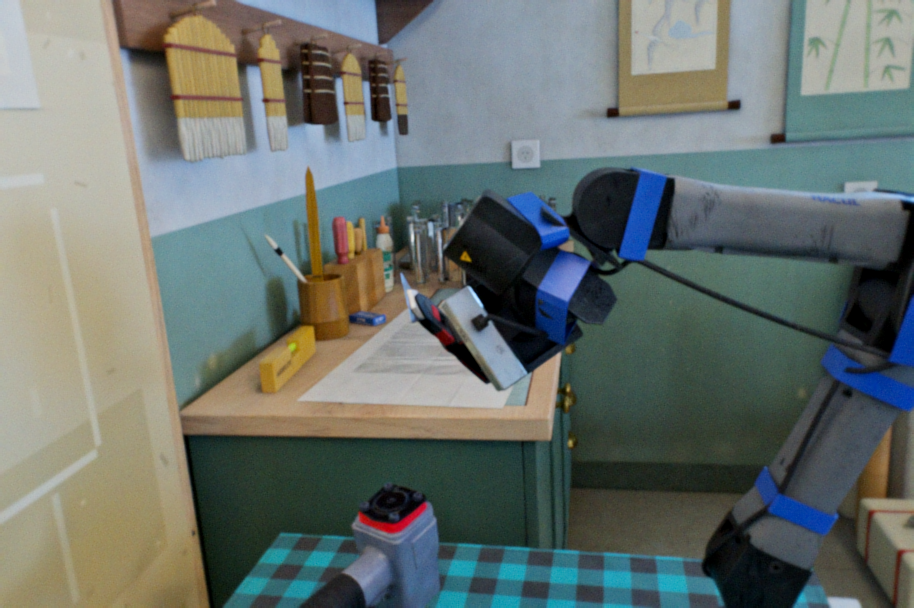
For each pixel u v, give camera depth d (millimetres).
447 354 1251
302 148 1580
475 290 670
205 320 1172
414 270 1924
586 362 2393
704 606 791
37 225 749
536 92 2212
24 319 731
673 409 2383
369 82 1886
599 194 566
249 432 1051
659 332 2328
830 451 598
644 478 2452
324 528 1081
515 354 668
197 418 1060
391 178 2273
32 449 739
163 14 1036
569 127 2221
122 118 887
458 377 1136
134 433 900
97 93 843
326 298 1360
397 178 2343
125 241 888
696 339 2314
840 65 2043
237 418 1048
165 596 961
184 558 1006
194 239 1144
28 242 737
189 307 1127
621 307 2328
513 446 998
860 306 611
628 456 2449
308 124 1615
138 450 907
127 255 891
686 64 2107
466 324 613
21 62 730
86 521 815
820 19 2024
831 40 2032
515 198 617
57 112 780
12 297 716
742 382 2323
